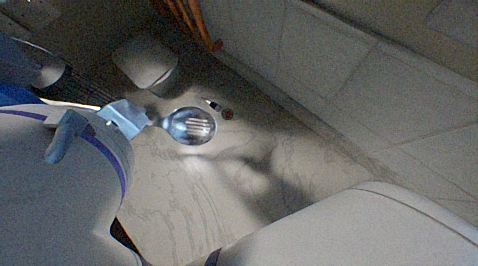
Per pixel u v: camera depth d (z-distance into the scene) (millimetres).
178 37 655
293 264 75
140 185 503
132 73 517
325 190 438
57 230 59
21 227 50
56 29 531
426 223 69
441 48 177
